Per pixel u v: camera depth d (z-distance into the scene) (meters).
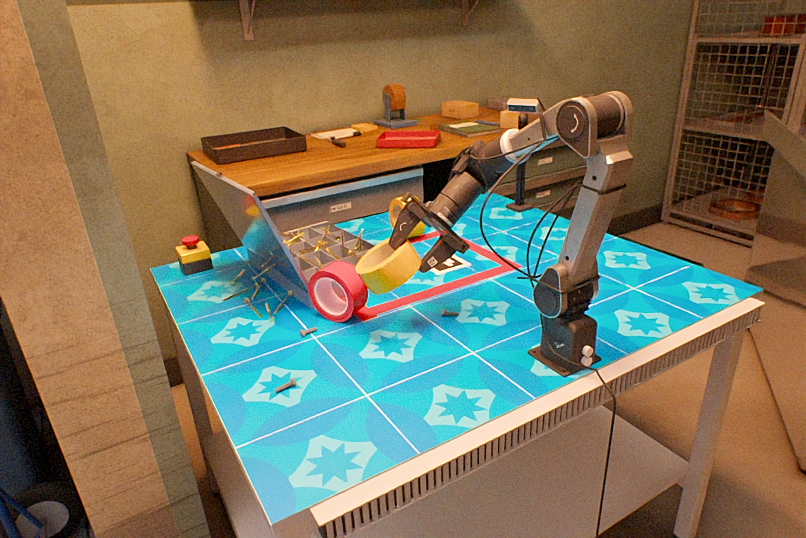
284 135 2.039
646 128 3.216
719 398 1.254
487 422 0.826
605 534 1.506
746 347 2.275
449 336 1.045
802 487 1.619
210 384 0.941
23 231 0.865
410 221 0.982
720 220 3.303
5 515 1.416
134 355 1.023
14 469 1.591
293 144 1.827
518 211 1.649
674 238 3.344
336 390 0.910
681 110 3.284
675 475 1.383
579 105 0.745
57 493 1.511
